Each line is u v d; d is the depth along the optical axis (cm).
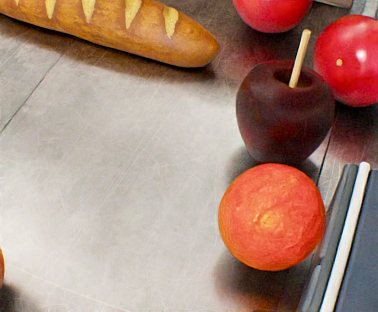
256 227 36.1
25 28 62.8
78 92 55.7
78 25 58.2
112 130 52.4
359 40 47.7
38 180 48.7
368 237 34.5
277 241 35.9
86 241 44.8
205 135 51.9
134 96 55.3
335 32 49.3
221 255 43.9
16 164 49.9
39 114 53.9
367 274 32.8
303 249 36.8
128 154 50.6
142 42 56.4
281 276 42.6
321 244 35.3
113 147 51.1
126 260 43.7
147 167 49.6
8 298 41.3
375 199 36.4
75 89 56.0
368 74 47.8
